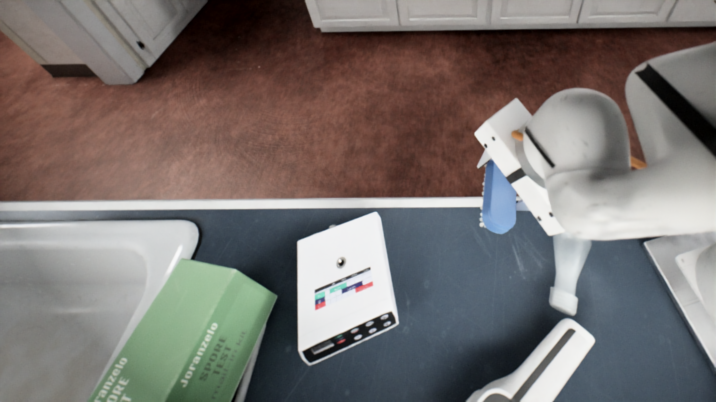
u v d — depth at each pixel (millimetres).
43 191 1490
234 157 1592
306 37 2202
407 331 494
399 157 1577
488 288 530
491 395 403
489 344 482
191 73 1988
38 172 1555
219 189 1482
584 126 302
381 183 1489
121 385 375
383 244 543
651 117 268
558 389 415
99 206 633
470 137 1647
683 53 281
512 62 2007
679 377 455
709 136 233
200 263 459
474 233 588
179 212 622
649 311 506
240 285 453
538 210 387
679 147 243
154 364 384
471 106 1781
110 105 1828
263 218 612
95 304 659
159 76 1976
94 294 660
